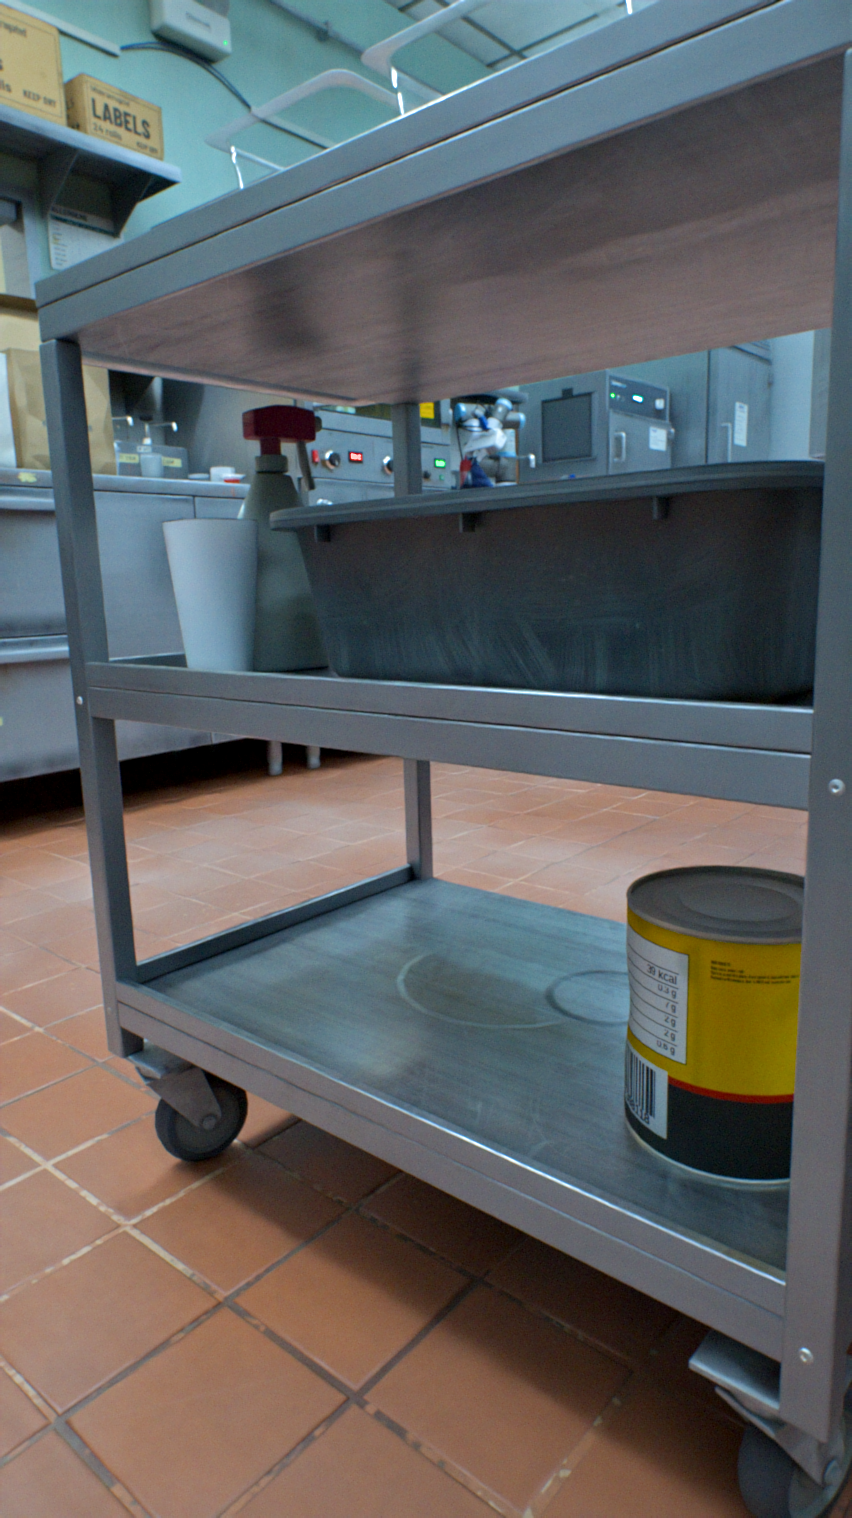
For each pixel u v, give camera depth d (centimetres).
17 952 163.4
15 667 231.4
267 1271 86.1
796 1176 50.8
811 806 47.1
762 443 533.3
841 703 45.4
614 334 88.7
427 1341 77.5
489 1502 64.0
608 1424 69.5
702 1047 63.7
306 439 98.6
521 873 199.2
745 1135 63.7
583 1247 61.5
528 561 66.4
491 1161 65.6
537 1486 64.9
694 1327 78.1
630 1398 71.6
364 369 100.3
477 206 57.3
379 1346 77.1
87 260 79.3
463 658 72.8
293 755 344.2
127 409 321.4
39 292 84.7
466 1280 84.0
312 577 81.3
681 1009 64.2
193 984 99.6
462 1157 67.4
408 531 72.6
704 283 73.8
